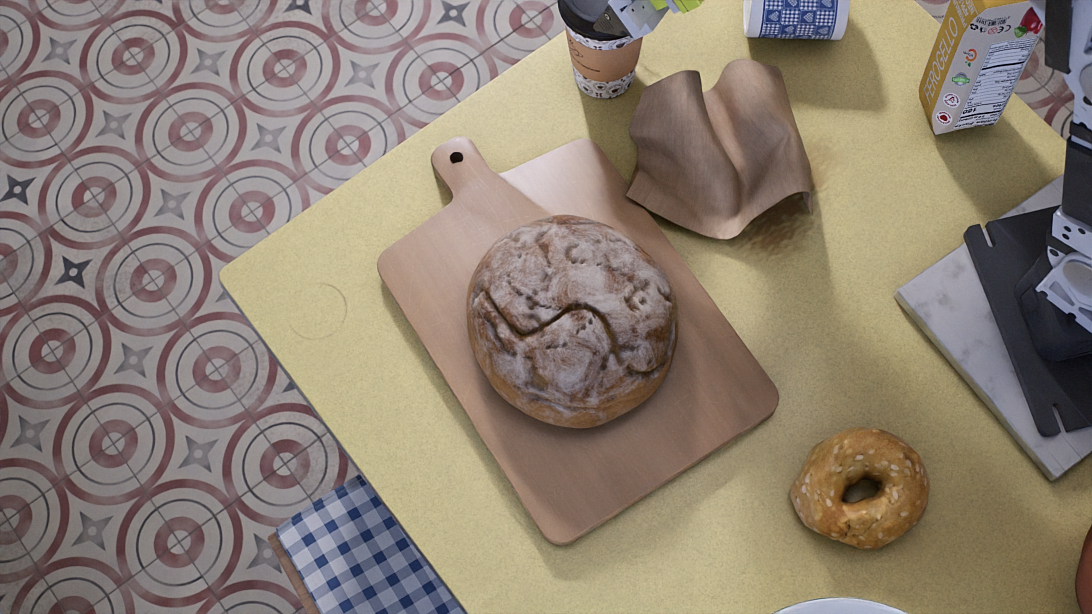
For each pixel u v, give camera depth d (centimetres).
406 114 210.2
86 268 202.5
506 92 124.1
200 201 206.0
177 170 208.2
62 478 189.9
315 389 113.9
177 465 190.0
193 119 211.6
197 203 205.8
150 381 195.0
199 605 182.2
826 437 110.3
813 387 112.0
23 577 184.7
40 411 194.0
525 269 105.7
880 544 104.8
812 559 106.5
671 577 106.5
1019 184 118.3
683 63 124.5
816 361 112.8
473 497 109.7
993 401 109.1
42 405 194.3
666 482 108.7
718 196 117.5
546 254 106.3
